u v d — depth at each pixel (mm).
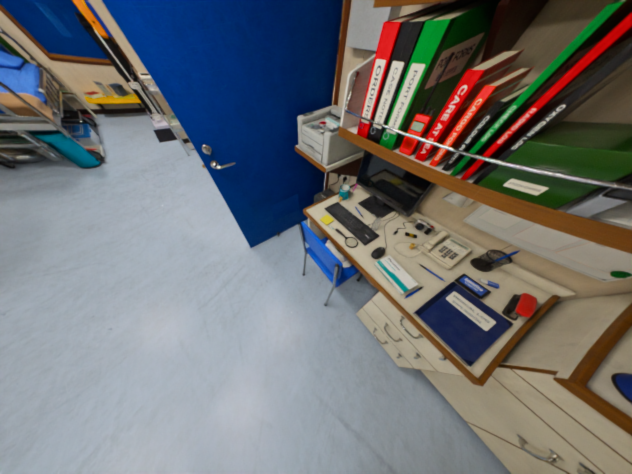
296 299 1592
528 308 777
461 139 657
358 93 860
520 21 613
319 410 1168
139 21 739
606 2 590
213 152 1093
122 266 1856
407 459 1078
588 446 667
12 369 1418
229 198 1364
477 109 566
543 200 542
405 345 1003
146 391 1269
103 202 2453
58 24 3521
